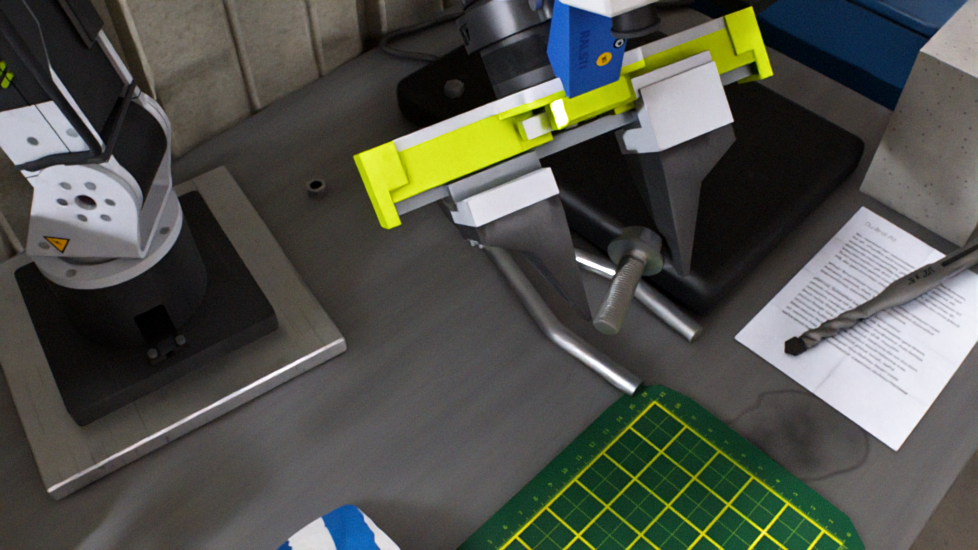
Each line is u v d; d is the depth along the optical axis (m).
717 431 0.523
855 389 0.543
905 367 0.554
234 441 0.523
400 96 0.696
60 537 0.481
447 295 0.595
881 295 0.575
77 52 0.414
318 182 0.659
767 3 0.444
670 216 0.372
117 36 0.612
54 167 0.425
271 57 0.707
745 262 0.575
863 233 0.630
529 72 0.336
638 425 0.526
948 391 0.543
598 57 0.317
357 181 0.668
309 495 0.500
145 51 0.615
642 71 0.360
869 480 0.503
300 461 0.514
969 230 0.608
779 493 0.496
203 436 0.525
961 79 0.545
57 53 0.398
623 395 0.540
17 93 0.389
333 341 0.552
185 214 0.604
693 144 0.361
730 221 0.591
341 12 0.735
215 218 0.602
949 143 0.579
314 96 0.735
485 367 0.557
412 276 0.606
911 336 0.570
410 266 0.612
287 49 0.715
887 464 0.510
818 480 0.504
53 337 0.536
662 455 0.513
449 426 0.530
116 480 0.505
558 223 0.351
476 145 0.346
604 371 0.542
